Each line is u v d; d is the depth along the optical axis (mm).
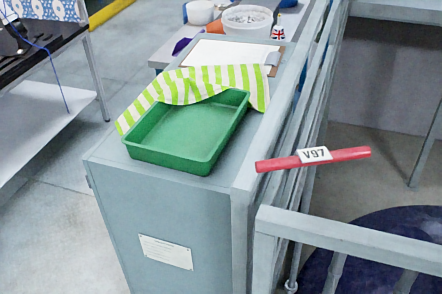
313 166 687
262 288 846
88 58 2453
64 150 2560
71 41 2235
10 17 1906
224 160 929
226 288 1114
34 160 2497
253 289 862
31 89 2751
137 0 4786
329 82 3047
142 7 4577
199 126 1031
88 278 1809
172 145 976
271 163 669
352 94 6720
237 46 1389
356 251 660
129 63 3470
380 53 6085
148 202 975
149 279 1259
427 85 6123
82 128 2741
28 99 2646
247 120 1048
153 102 1031
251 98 1126
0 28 2371
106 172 958
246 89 1166
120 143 1000
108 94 3077
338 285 1864
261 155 799
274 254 783
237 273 926
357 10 4474
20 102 2622
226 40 1443
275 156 1369
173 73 1265
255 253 770
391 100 6520
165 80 1233
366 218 2261
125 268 1271
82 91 2684
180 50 1800
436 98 6201
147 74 3294
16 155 2178
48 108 2541
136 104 1133
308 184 718
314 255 2106
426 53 5814
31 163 2475
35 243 1980
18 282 1804
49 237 2007
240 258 879
